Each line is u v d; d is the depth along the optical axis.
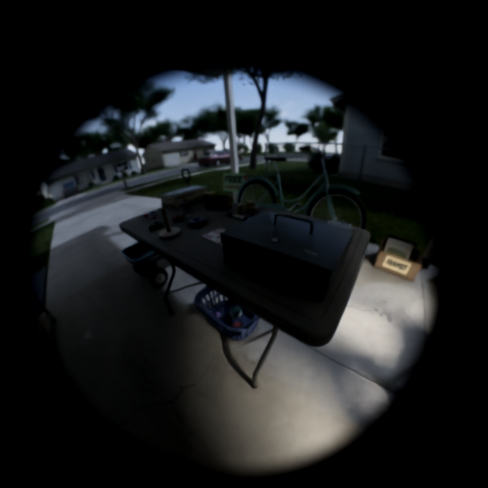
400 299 1.193
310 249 0.368
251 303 0.388
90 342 1.134
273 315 0.355
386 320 1.068
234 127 2.271
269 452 0.603
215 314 1.235
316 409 0.727
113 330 1.226
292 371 0.907
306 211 1.934
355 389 0.763
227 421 0.733
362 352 0.923
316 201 1.796
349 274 0.426
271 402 0.788
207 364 0.989
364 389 0.751
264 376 0.903
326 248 0.367
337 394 0.765
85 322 1.298
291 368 0.921
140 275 1.802
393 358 0.843
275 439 0.646
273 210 0.875
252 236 0.441
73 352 1.055
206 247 0.608
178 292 1.533
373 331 1.021
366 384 0.769
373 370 0.820
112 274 1.871
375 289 1.325
